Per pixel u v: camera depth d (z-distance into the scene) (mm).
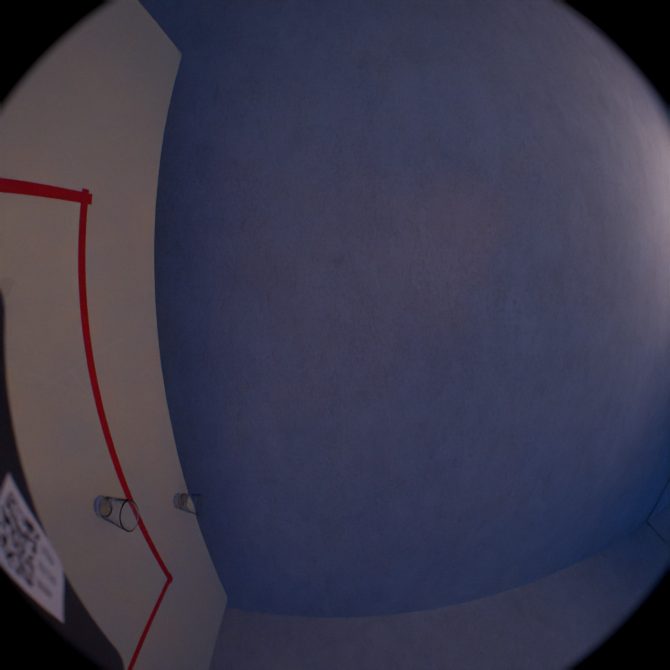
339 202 665
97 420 354
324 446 792
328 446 792
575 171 625
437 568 922
